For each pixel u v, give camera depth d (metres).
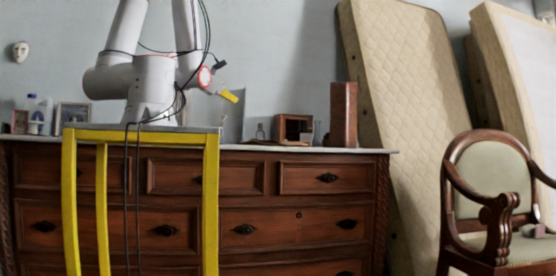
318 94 2.191
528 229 1.288
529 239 1.260
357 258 1.629
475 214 1.461
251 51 2.064
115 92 1.012
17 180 1.154
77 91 1.719
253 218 1.478
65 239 0.782
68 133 0.806
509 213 1.090
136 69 0.978
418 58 2.167
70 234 0.786
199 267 1.385
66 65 1.703
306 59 2.181
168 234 1.323
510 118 1.976
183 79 1.197
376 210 1.678
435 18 2.342
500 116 2.262
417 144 1.928
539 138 1.872
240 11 2.056
